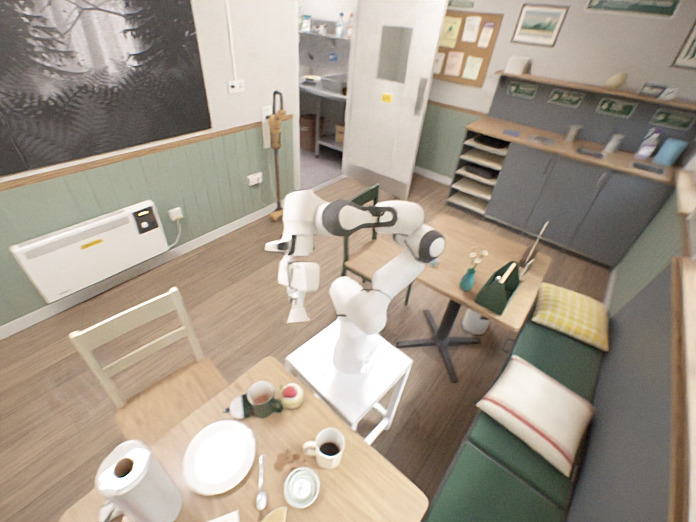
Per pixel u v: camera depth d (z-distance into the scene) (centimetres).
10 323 204.9
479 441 131.5
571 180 289.7
